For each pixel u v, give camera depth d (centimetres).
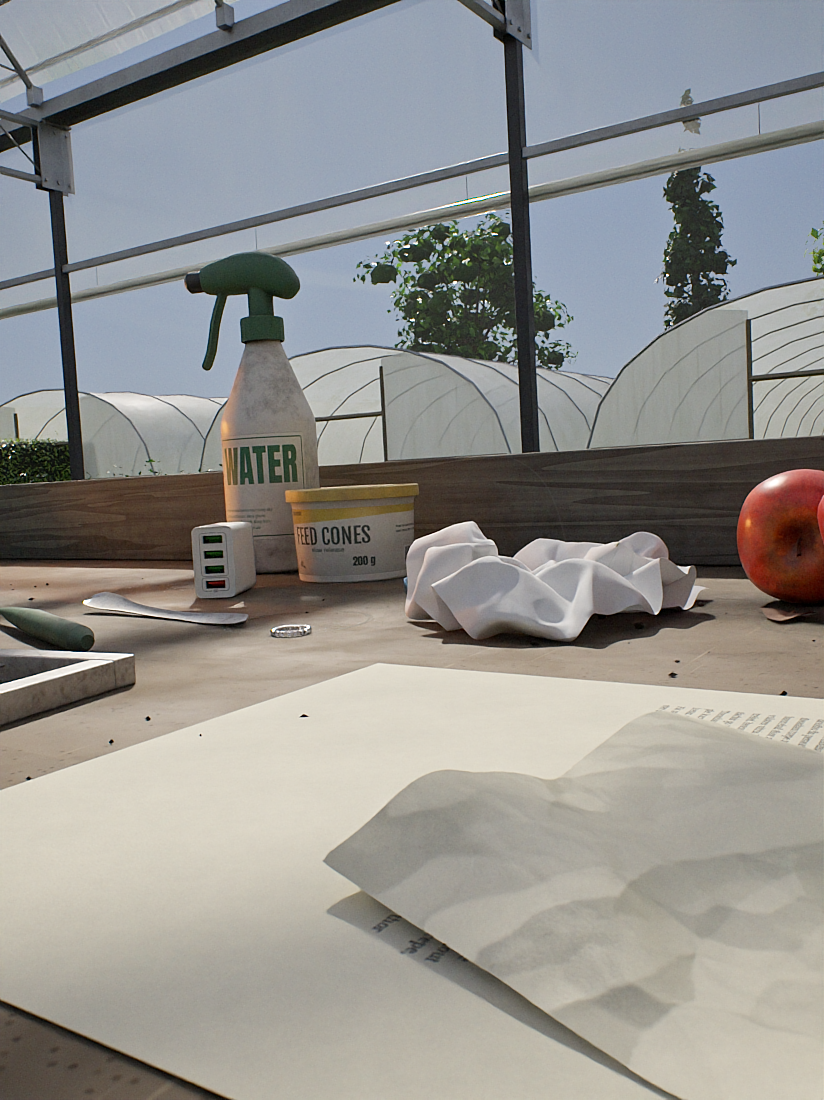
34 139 550.8
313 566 72.3
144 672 41.4
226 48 487.7
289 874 19.3
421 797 18.8
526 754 26.5
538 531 77.0
